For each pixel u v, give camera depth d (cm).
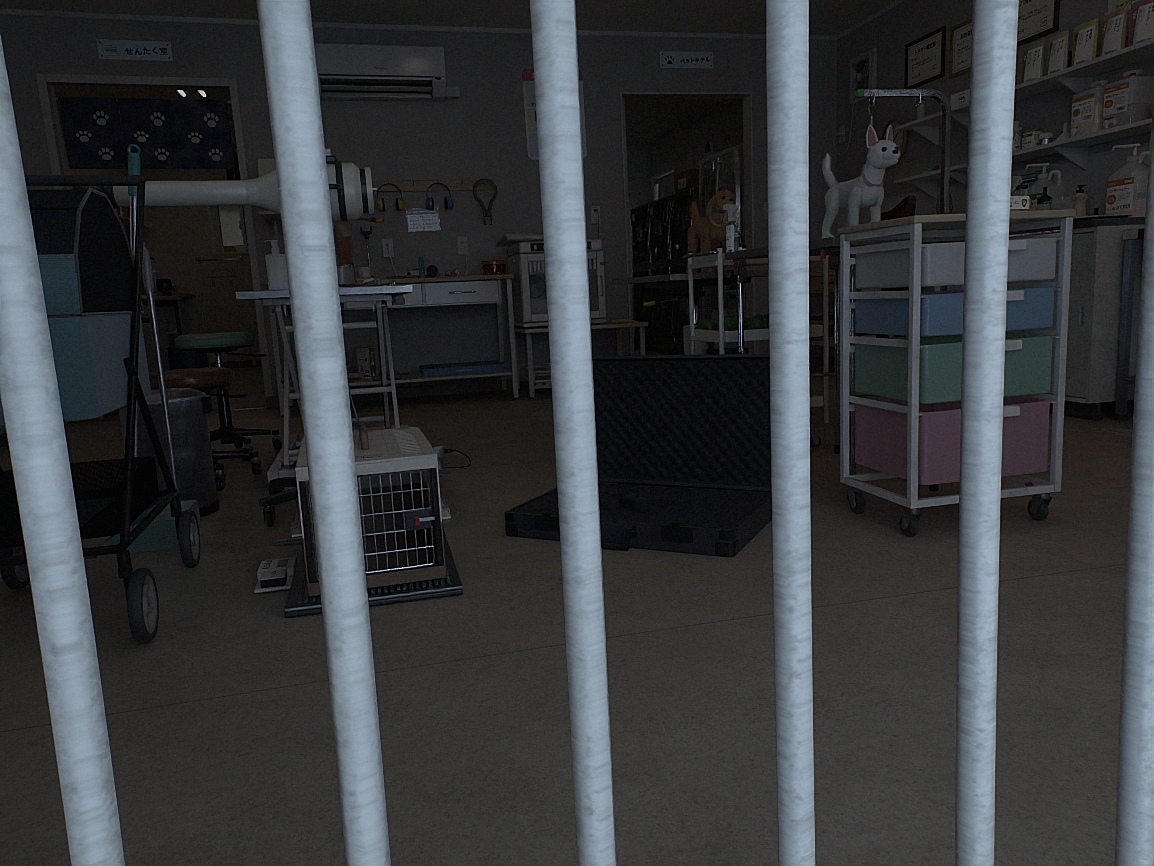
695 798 112.7
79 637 17.7
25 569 219.4
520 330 559.3
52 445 17.1
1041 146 427.6
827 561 204.7
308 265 17.7
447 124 576.5
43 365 17.0
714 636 164.0
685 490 255.2
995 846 101.1
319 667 159.1
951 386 213.5
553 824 108.7
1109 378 372.5
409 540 226.2
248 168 550.8
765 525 237.1
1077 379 377.2
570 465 19.8
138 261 207.7
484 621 177.3
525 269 543.1
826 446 346.8
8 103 16.4
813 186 647.5
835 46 635.9
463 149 581.3
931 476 215.8
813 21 597.2
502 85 581.7
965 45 505.3
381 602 188.8
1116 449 314.9
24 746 136.4
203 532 260.5
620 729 131.1
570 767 121.4
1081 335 373.2
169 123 542.6
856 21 603.2
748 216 643.8
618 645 161.9
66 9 511.3
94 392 169.5
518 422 454.6
